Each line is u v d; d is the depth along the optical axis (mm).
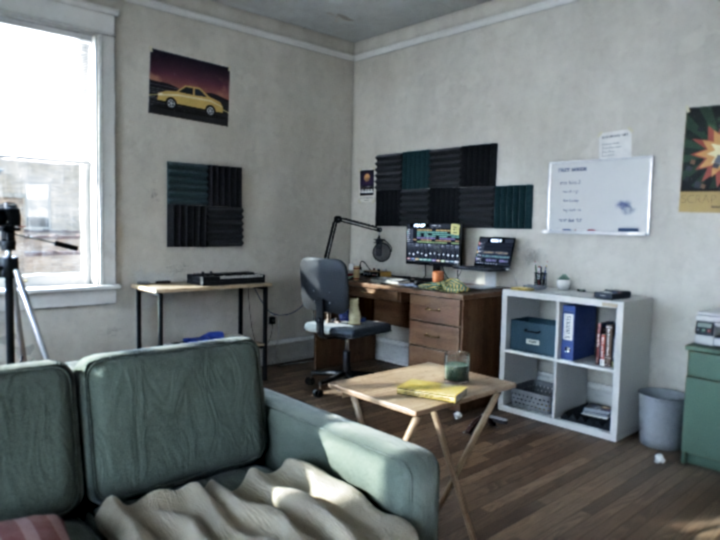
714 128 3257
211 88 4443
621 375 3289
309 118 5066
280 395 1946
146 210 4178
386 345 5159
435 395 1718
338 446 1617
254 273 4496
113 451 1503
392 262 5090
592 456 3085
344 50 5271
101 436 1497
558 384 3584
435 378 1969
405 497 1448
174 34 4225
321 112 5147
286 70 4878
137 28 4049
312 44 4998
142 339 4221
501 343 3829
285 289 5020
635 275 3600
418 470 1446
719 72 3230
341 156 5330
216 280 4145
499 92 4257
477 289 4012
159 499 1436
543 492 2650
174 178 4258
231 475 1717
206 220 4476
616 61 3639
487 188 4315
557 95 3932
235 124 4600
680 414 3153
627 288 3638
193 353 1691
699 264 3338
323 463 1659
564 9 3874
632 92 3575
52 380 1437
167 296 4325
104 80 3909
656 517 2434
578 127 3833
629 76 3585
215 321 4599
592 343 3683
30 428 1387
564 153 3910
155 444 1572
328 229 5287
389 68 5039
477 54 4383
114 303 4072
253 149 4722
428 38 4699
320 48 5065
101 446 1496
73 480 1450
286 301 5035
